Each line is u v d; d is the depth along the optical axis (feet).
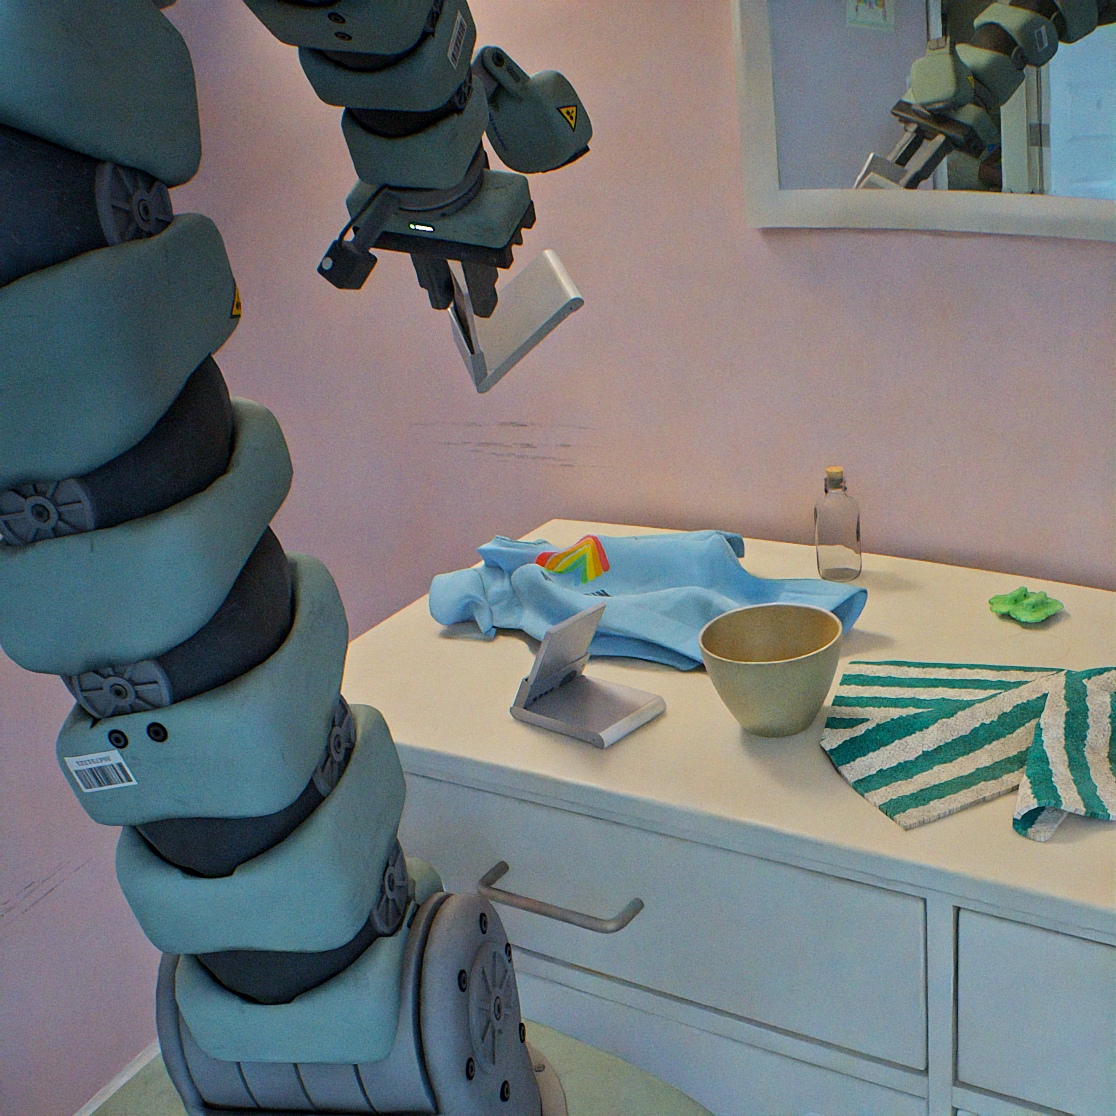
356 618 5.258
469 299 2.605
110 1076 5.540
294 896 1.491
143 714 1.283
